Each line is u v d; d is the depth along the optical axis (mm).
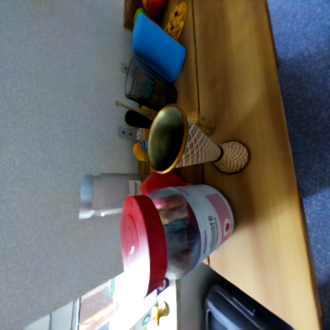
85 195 187
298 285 87
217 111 153
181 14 221
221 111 148
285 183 96
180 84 224
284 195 96
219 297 450
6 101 235
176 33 234
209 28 173
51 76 286
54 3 307
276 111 103
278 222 98
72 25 329
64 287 258
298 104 587
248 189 118
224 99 146
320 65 536
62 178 277
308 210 539
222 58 152
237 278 121
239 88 131
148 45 186
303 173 559
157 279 60
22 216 231
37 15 282
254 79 119
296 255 88
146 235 62
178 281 435
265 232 104
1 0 247
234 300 434
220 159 106
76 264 275
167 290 459
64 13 320
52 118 278
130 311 468
